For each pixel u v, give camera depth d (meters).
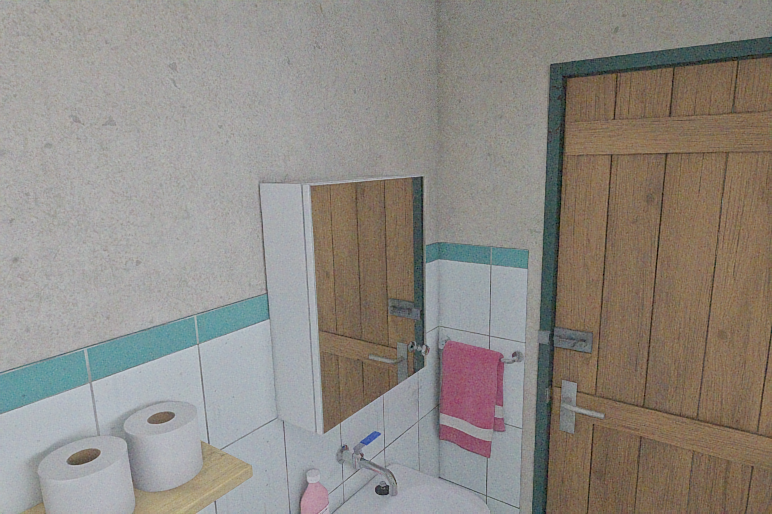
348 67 1.266
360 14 1.282
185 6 0.897
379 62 1.366
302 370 1.090
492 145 1.552
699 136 1.243
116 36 0.807
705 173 1.260
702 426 1.359
